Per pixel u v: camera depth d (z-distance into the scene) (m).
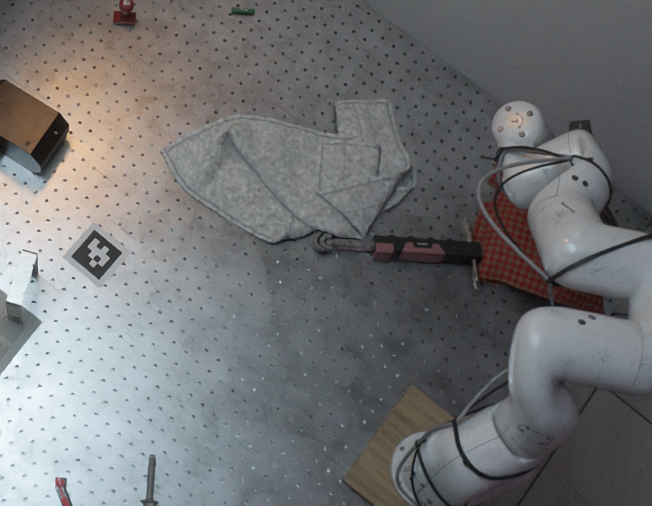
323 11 1.956
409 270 1.787
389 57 1.924
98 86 1.903
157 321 1.757
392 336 1.748
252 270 1.787
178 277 1.783
